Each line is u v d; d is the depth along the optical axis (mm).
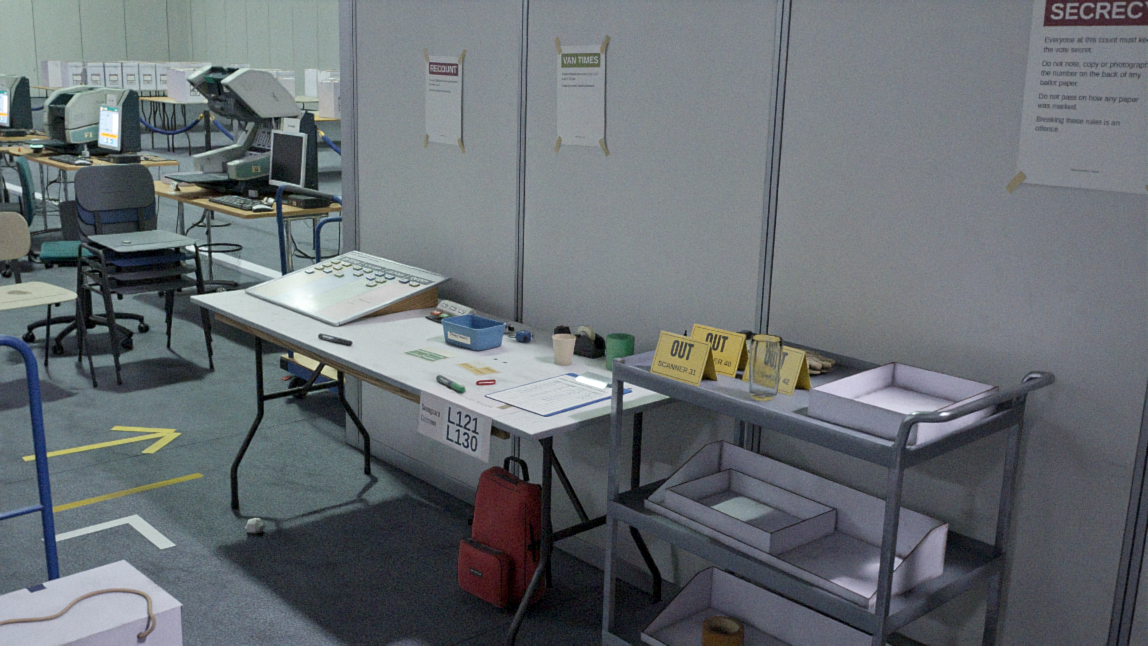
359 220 4539
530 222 3771
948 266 2681
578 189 3578
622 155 3416
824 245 2929
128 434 4872
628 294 3479
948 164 2645
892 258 2788
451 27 3937
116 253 5557
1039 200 2498
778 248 3038
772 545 2568
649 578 3580
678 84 3216
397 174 4300
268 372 5824
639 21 3292
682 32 3179
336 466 4578
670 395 2618
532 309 3825
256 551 3806
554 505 3882
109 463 4540
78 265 5730
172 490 4291
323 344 3452
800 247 2985
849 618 2331
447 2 3934
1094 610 2535
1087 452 2497
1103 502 2486
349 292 3930
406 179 4261
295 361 5305
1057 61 2422
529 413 2867
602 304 3570
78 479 4370
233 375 5755
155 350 6164
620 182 3438
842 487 2703
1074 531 2544
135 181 5927
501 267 3916
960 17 2574
